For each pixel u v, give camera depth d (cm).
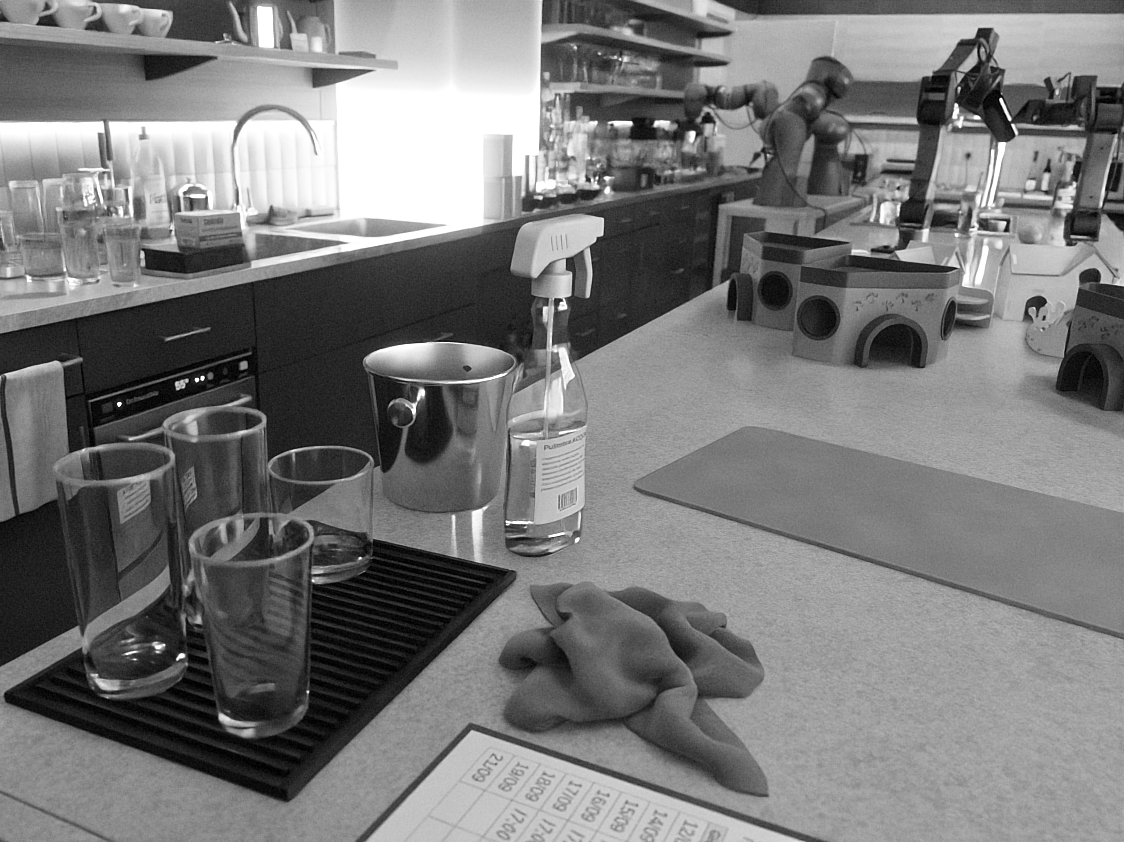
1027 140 766.5
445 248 299.2
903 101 796.2
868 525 92.5
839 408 130.5
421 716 62.1
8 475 167.7
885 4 753.3
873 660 70.3
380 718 61.8
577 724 61.9
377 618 72.1
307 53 275.2
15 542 178.3
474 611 73.7
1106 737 62.4
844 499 98.5
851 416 127.2
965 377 148.4
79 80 241.2
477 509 94.1
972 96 283.7
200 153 281.7
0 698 62.5
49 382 172.0
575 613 67.5
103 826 51.9
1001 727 63.1
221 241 215.3
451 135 317.2
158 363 202.5
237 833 51.8
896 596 79.8
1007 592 80.3
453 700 63.9
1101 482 106.8
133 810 53.2
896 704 65.1
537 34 360.3
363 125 330.1
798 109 476.9
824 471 106.1
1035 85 754.3
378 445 94.2
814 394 136.6
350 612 72.9
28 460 169.6
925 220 264.5
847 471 106.3
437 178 323.6
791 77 725.9
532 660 67.1
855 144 820.4
